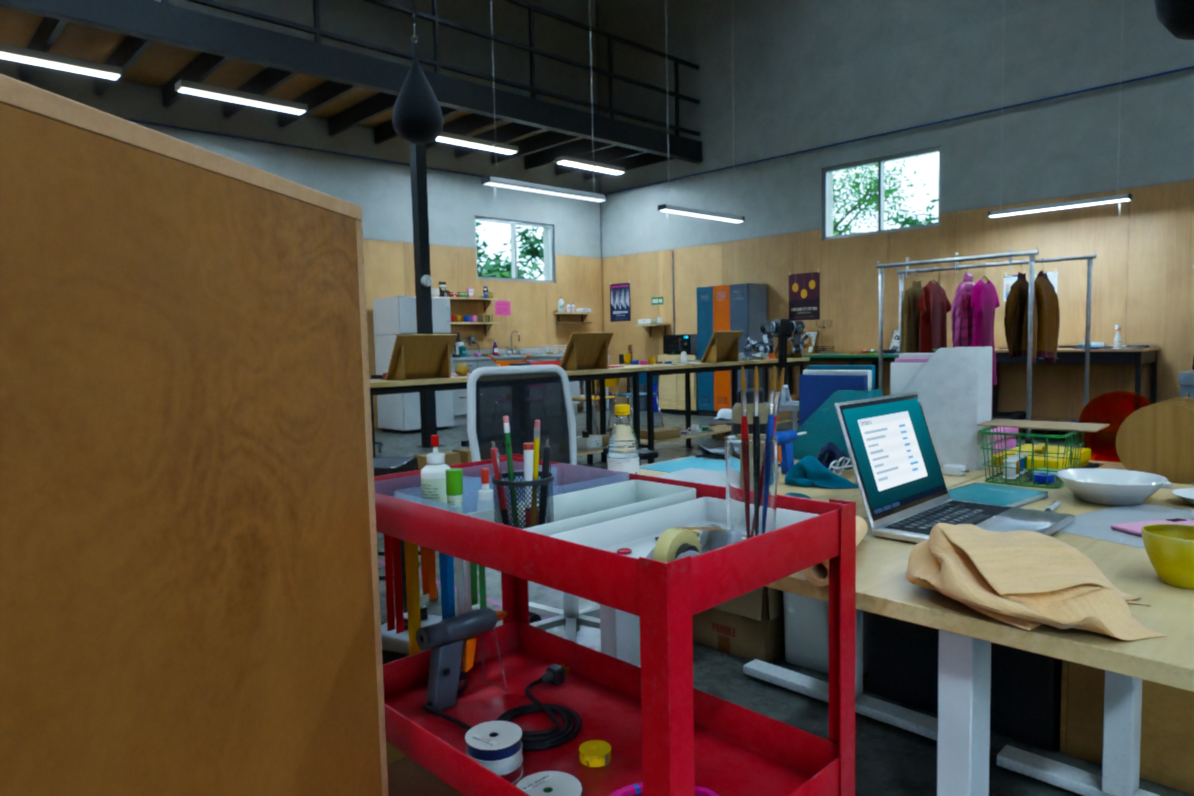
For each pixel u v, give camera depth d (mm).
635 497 1271
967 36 8518
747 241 10734
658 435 6716
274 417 763
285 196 787
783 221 10321
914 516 1408
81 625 530
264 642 742
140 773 583
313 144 9376
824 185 9903
